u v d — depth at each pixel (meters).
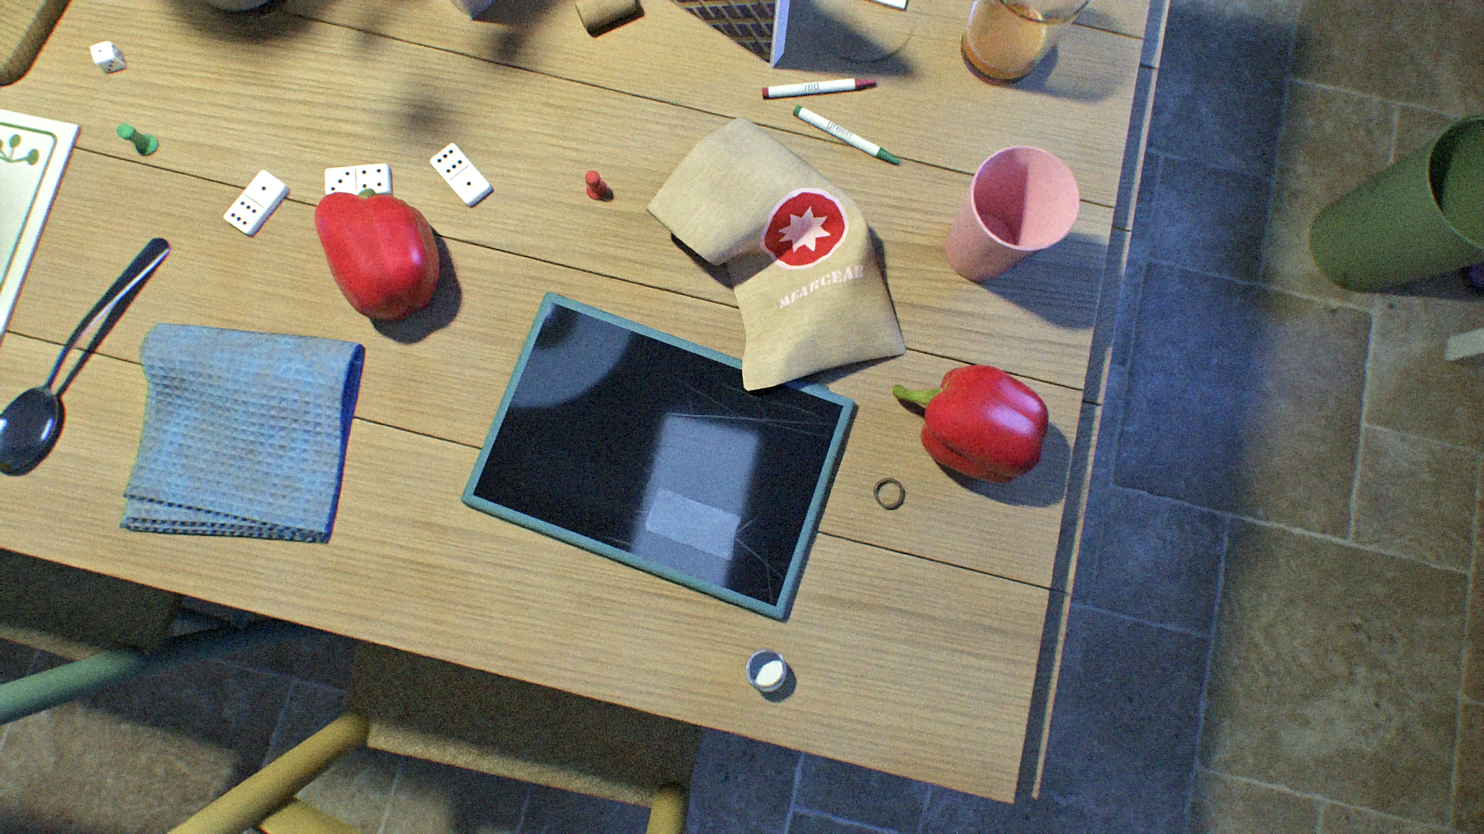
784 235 0.589
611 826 1.245
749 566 0.562
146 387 0.586
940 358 0.601
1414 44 1.499
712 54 0.639
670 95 0.632
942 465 0.587
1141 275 1.413
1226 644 1.308
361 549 0.569
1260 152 1.456
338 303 0.599
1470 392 1.388
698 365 0.586
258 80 0.628
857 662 0.562
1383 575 1.332
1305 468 1.359
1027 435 0.525
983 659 0.564
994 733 0.556
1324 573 1.330
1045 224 0.556
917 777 0.550
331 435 0.573
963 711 0.558
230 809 0.624
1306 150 1.458
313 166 0.617
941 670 0.562
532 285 0.604
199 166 0.615
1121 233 0.654
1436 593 1.328
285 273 0.602
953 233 0.577
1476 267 1.401
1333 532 1.342
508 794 1.249
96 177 0.612
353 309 0.598
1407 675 1.305
